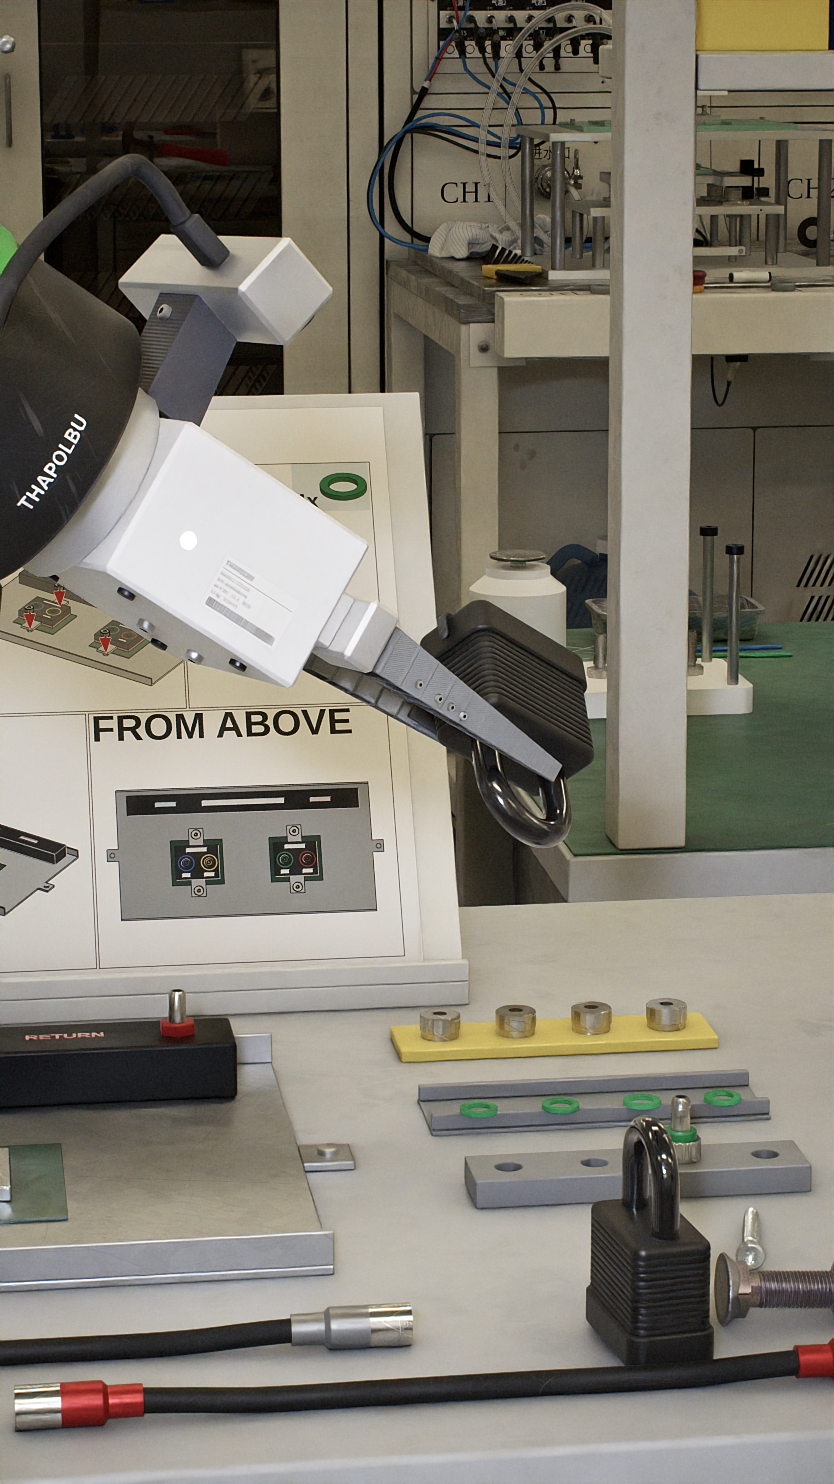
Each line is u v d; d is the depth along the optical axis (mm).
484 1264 1328
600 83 5623
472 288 4932
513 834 1153
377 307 5652
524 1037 1594
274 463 1752
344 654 1086
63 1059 1500
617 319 1912
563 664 1201
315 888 1684
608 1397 1202
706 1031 1603
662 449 1916
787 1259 1332
